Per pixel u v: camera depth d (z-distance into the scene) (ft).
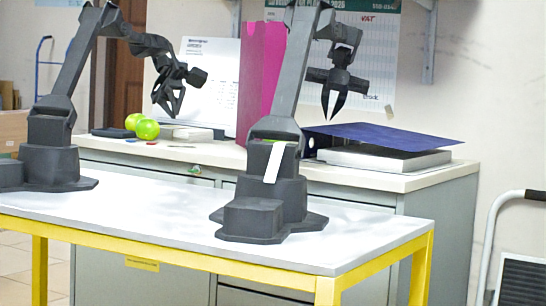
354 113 7.956
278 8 8.288
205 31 8.745
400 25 7.661
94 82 24.687
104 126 25.174
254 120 6.955
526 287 7.048
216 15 8.663
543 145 7.074
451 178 6.729
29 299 12.984
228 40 8.324
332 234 5.023
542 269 6.988
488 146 7.322
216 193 6.158
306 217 5.322
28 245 16.286
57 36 25.384
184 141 7.451
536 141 7.102
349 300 6.268
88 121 24.906
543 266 6.991
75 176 6.060
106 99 25.064
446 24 7.439
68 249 16.191
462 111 7.421
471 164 7.111
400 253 5.100
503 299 7.137
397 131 7.177
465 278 7.351
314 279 4.331
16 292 13.286
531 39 7.062
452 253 6.983
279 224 4.887
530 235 7.181
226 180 6.752
